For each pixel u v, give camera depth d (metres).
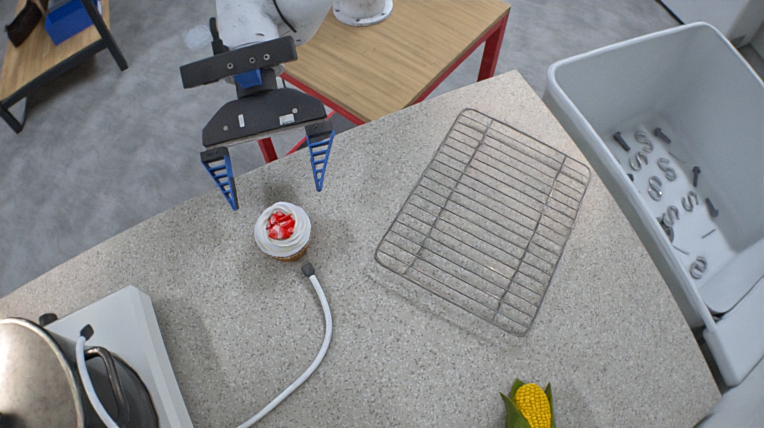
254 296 0.536
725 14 1.633
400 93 0.804
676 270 0.567
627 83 0.873
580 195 0.581
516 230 0.562
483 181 0.591
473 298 0.512
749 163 0.838
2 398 0.274
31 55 1.711
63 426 0.277
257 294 0.537
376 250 0.537
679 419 0.453
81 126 1.764
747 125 0.804
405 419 0.477
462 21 0.883
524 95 0.649
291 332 0.518
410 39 0.861
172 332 0.518
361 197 0.585
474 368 0.497
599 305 0.520
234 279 0.545
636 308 0.516
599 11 1.992
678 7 1.921
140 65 1.891
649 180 0.983
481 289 0.516
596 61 0.744
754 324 0.512
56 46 1.712
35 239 1.543
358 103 0.796
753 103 0.762
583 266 0.541
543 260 0.546
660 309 0.513
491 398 0.482
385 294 0.534
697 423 0.480
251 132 0.528
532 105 0.641
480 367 0.497
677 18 2.018
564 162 0.584
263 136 0.536
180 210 0.584
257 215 0.578
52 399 0.284
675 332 0.499
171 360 0.505
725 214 0.947
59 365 0.300
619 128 1.042
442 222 0.569
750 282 0.566
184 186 1.613
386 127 0.627
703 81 0.887
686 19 1.912
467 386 0.489
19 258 1.510
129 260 0.557
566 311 0.519
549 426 0.417
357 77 0.821
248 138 0.536
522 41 1.877
